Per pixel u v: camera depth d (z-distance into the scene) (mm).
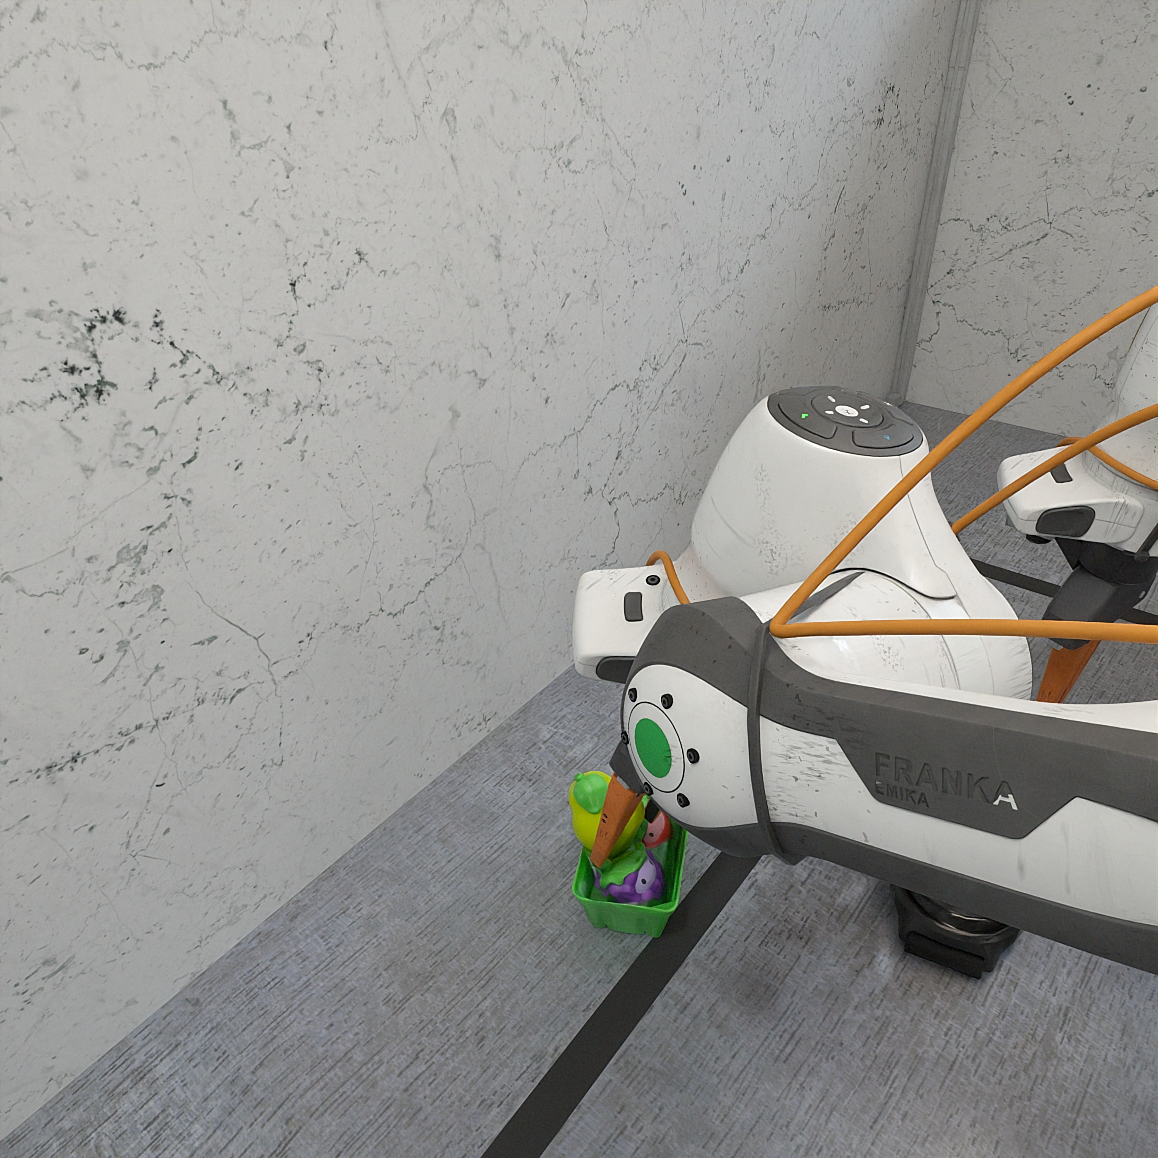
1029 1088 587
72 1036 598
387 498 659
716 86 815
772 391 1111
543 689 914
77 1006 593
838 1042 613
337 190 547
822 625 301
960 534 1132
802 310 1103
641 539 974
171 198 473
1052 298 1274
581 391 803
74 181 436
